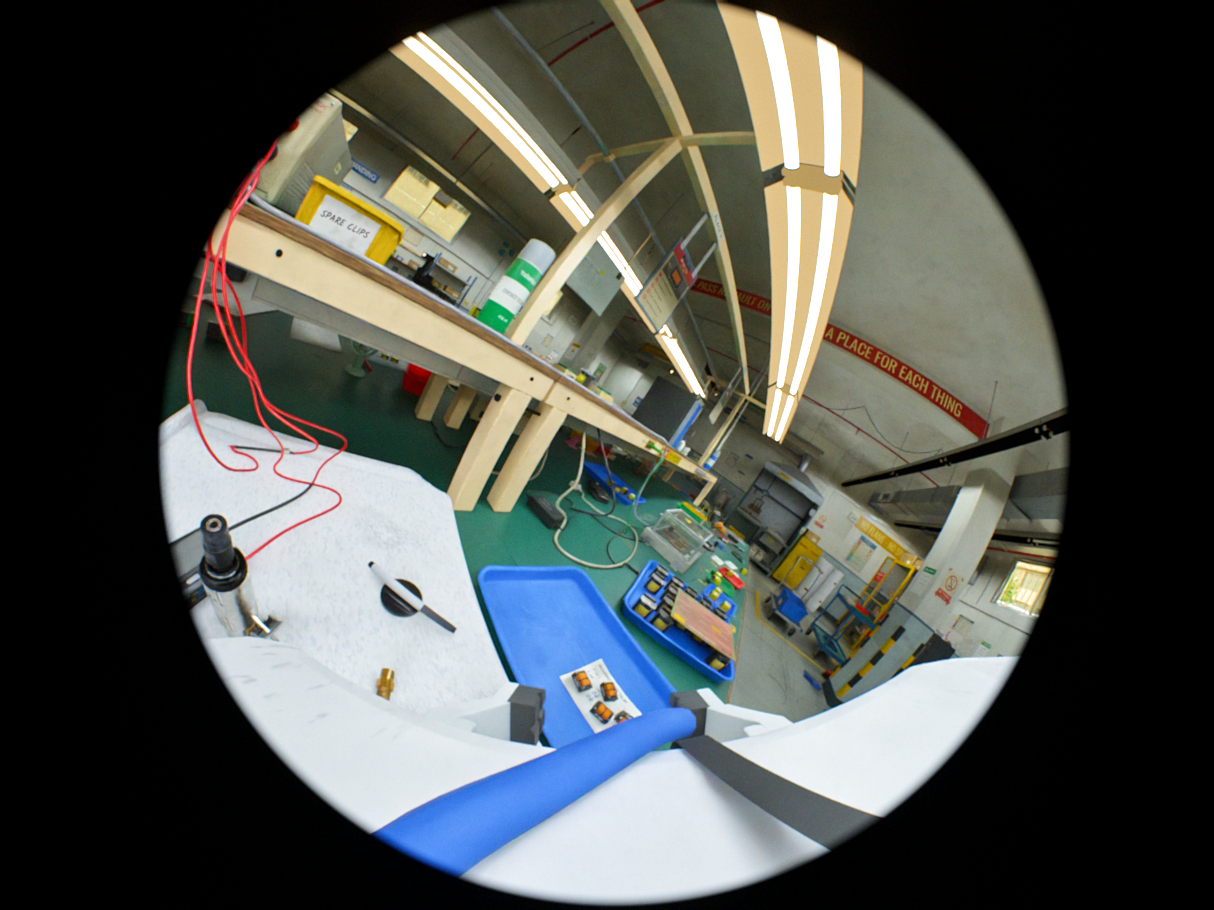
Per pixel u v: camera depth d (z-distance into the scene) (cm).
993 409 106.3
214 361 17.7
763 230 184.4
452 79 27.8
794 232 45.5
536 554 53.8
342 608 16.7
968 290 73.4
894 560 379.2
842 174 25.4
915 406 179.0
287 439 24.2
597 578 58.8
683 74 74.8
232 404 19.3
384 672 14.2
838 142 19.4
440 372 50.6
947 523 140.0
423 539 33.5
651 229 100.3
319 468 26.3
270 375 31.5
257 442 19.4
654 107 111.2
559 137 100.6
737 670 152.5
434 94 118.4
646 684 35.3
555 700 25.6
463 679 19.8
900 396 189.7
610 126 145.2
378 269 20.3
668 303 95.4
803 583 453.9
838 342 219.0
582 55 75.1
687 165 60.5
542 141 54.3
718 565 120.1
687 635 54.6
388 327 24.9
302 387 38.8
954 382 137.1
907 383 174.3
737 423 636.5
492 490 59.5
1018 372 65.0
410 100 122.8
